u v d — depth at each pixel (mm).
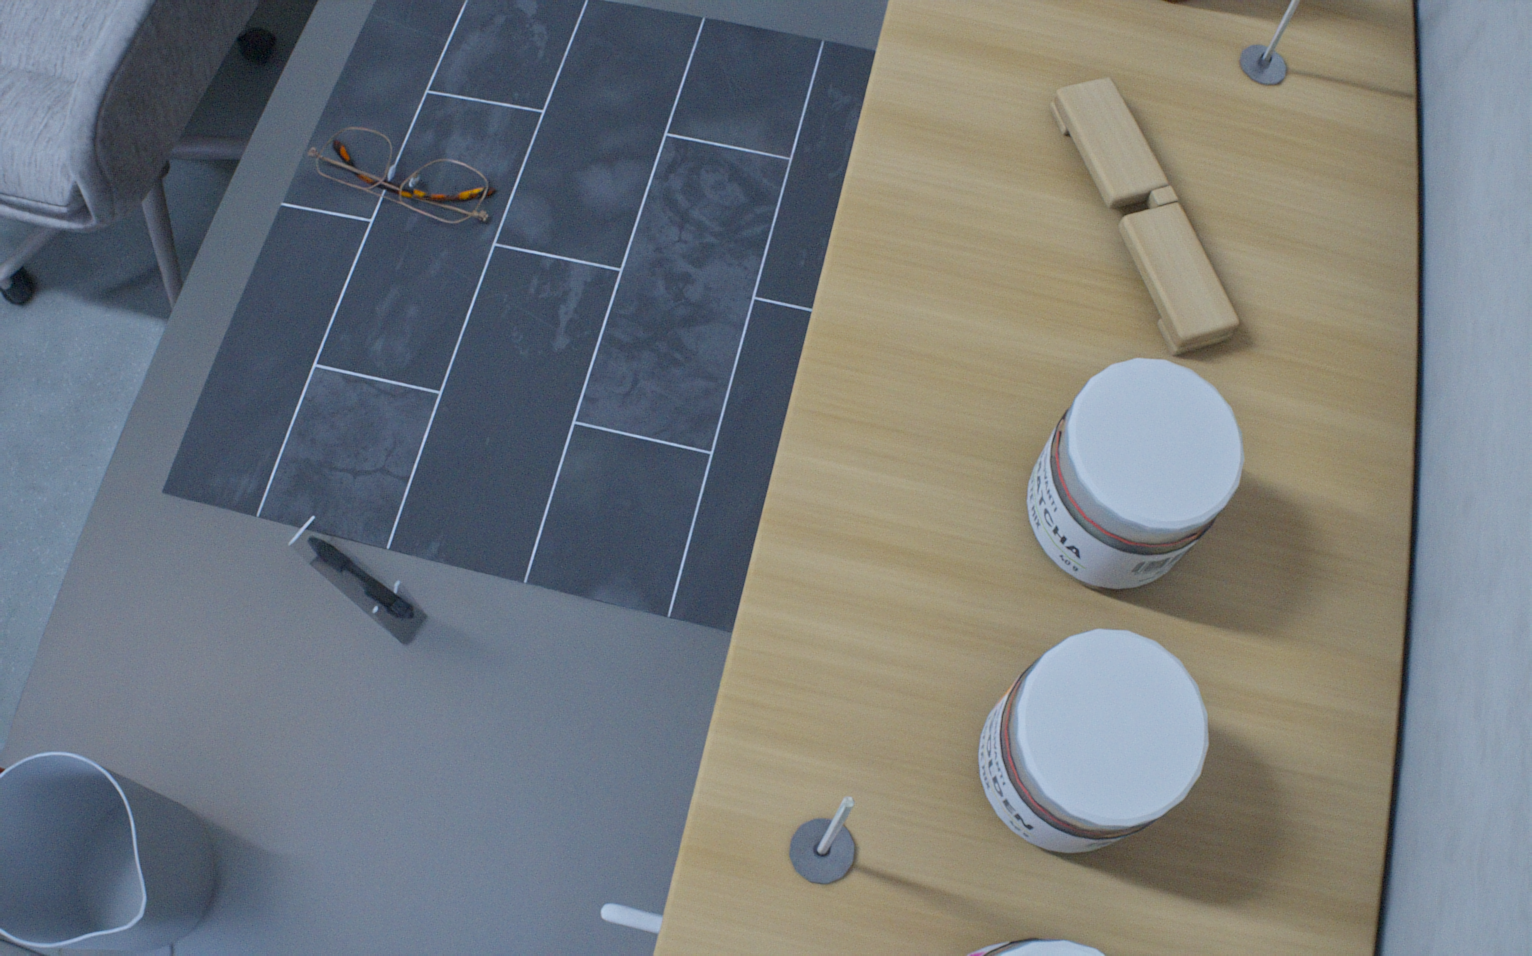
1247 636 380
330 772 798
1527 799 295
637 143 954
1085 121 427
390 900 772
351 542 849
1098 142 424
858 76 978
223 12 1512
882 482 395
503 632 830
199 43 1480
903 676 375
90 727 803
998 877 356
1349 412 406
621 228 929
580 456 869
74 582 836
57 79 1426
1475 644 342
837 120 963
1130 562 357
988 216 428
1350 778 366
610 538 850
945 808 362
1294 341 414
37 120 1387
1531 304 345
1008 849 359
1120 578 370
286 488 858
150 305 1920
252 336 897
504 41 986
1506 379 354
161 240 1817
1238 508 394
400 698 814
